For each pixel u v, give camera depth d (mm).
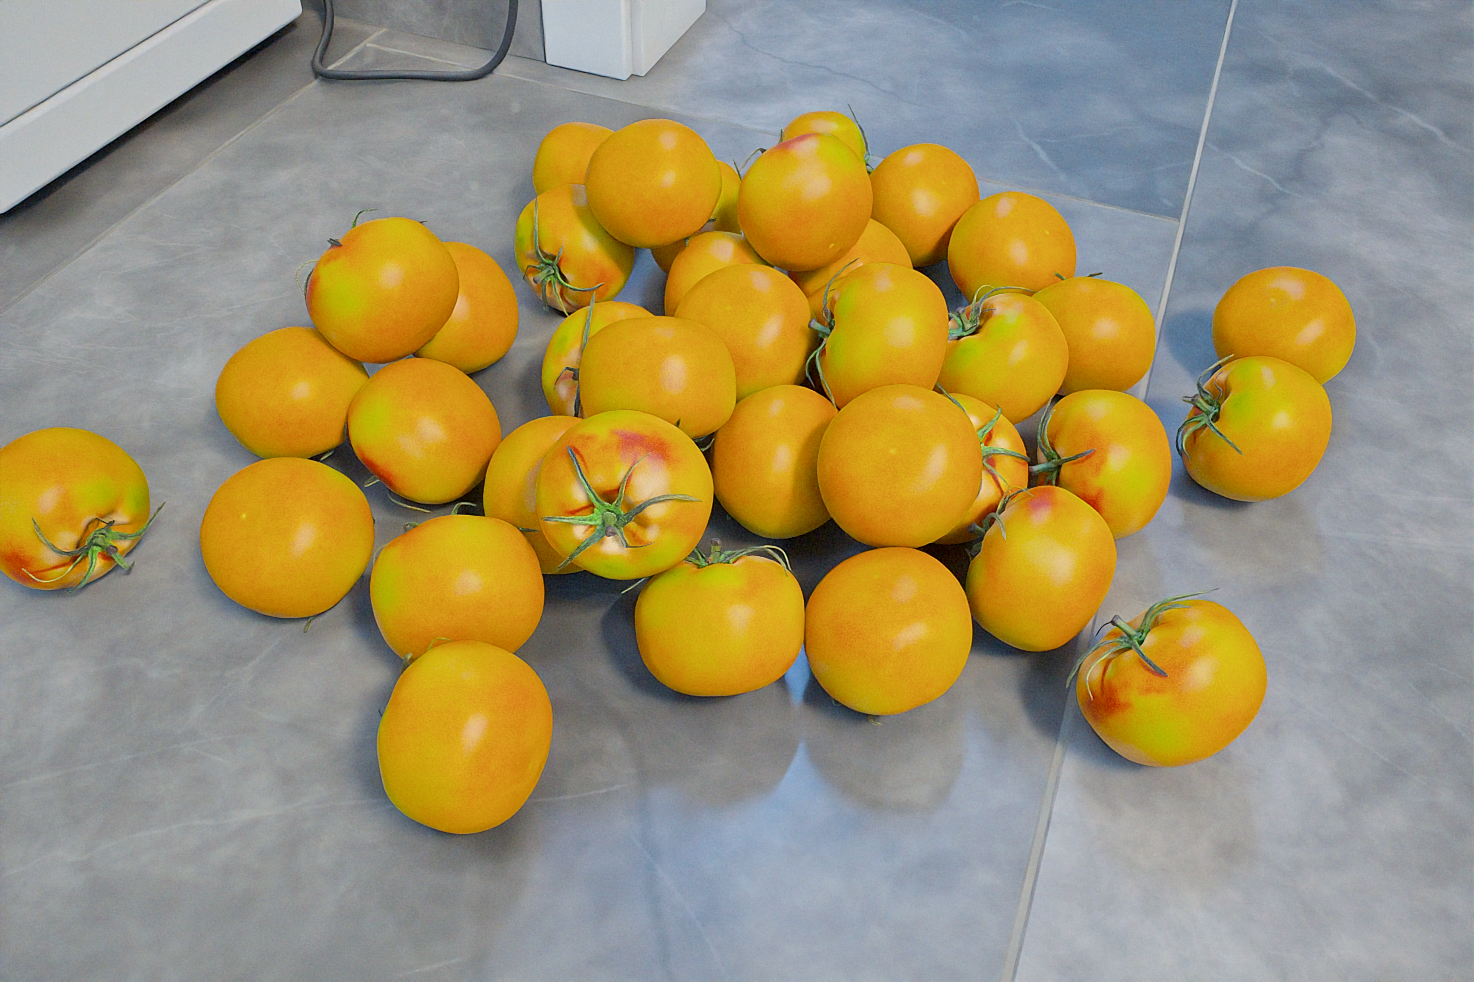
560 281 673
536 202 661
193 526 583
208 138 832
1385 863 477
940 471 494
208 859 464
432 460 558
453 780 428
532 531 524
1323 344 632
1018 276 667
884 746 508
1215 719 457
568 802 485
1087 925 456
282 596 511
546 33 902
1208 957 449
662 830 478
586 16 881
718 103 887
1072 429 557
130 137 829
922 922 455
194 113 854
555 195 668
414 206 781
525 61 924
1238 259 766
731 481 550
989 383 584
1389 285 750
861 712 519
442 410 560
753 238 623
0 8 694
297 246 746
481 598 483
